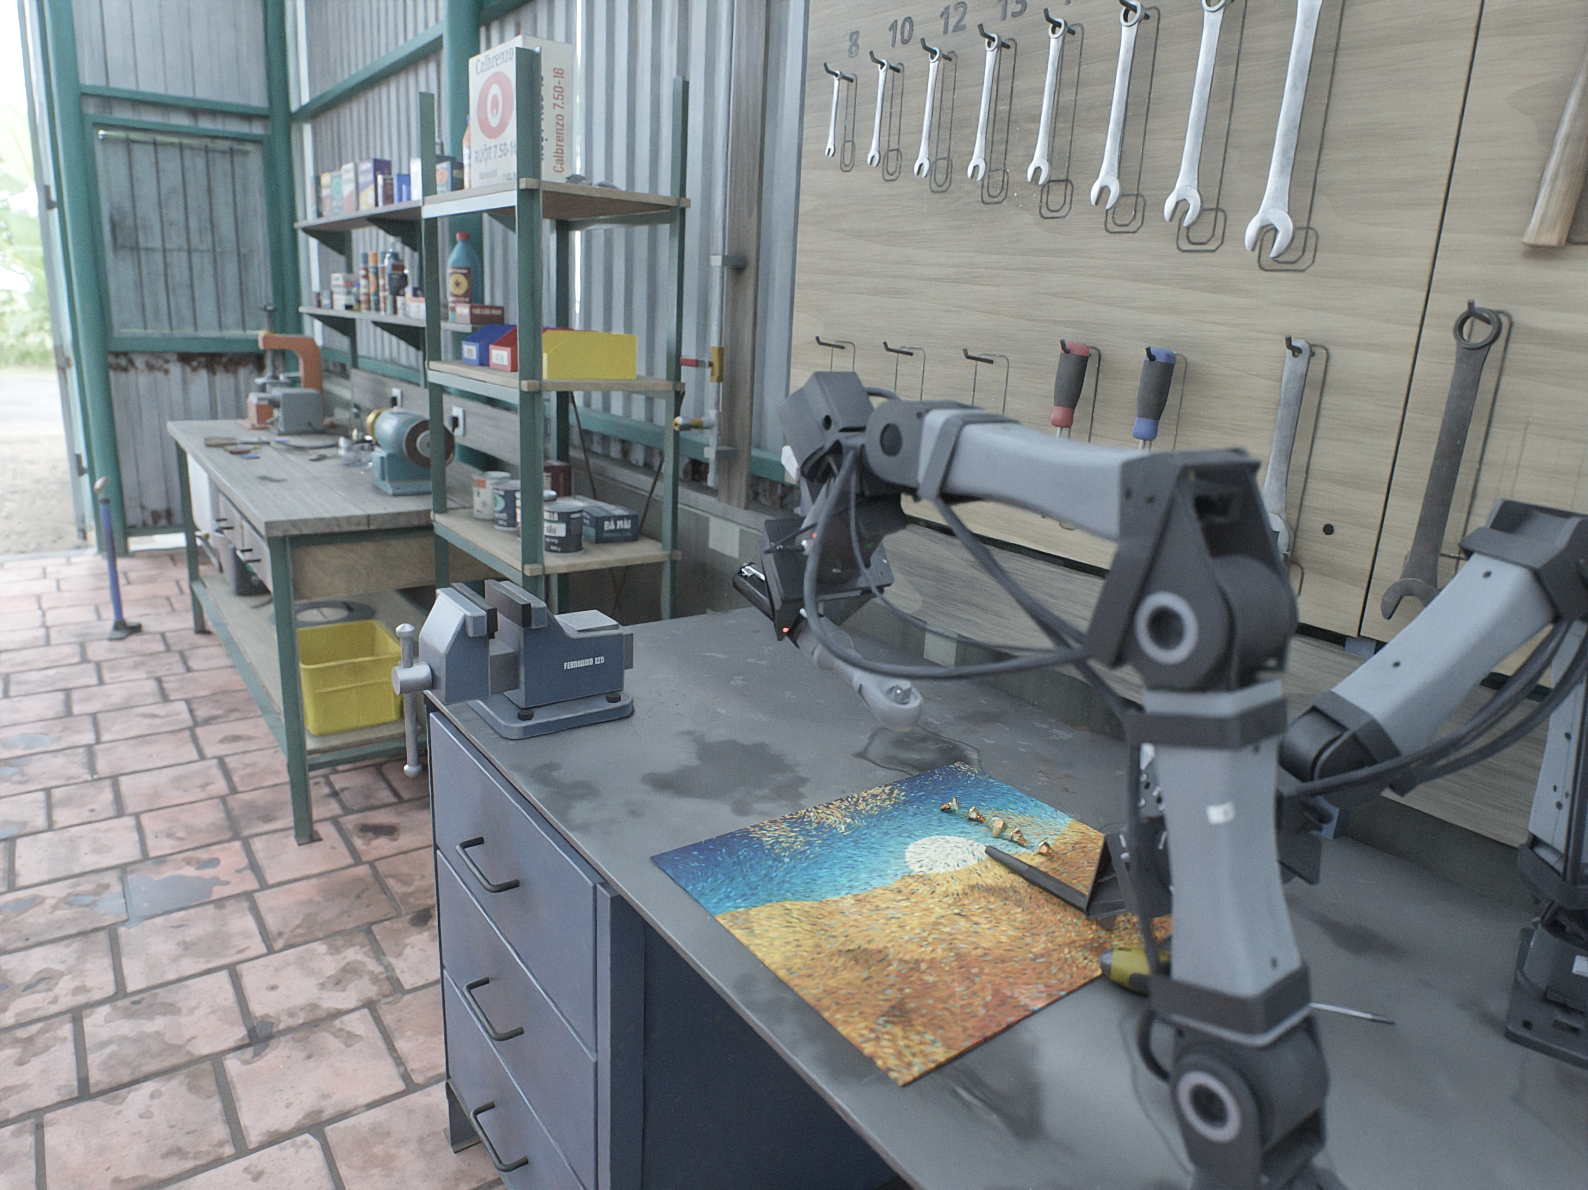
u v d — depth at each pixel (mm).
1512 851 1080
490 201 1910
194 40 4876
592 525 2206
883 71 1428
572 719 1260
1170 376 1131
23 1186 1518
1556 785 776
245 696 3444
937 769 1200
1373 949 889
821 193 1616
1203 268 1111
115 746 3012
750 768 1183
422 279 3310
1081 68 1204
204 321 5231
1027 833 1059
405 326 3327
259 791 2800
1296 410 1015
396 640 2771
